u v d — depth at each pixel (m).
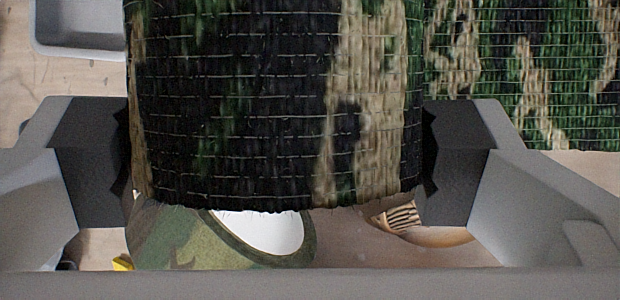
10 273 0.055
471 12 0.121
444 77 0.123
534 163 0.084
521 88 0.124
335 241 0.348
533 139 0.126
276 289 0.053
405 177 0.085
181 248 0.276
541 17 0.122
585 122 0.126
